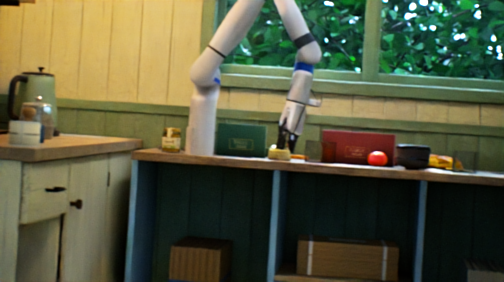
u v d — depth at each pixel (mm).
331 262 4820
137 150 4887
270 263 4747
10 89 4774
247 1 4770
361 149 4867
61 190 3900
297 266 4829
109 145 4650
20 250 4163
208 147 4818
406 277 4949
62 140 4496
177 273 4814
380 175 4678
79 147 4187
